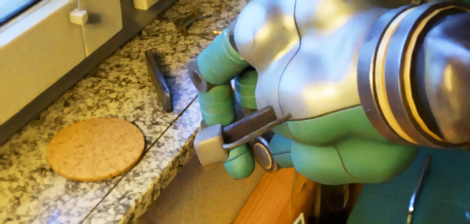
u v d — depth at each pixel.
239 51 0.435
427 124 0.360
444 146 0.367
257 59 0.429
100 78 0.757
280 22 0.419
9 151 0.648
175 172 0.647
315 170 0.448
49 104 0.713
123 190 0.600
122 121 0.677
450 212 0.820
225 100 0.530
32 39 0.629
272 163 0.549
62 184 0.607
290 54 0.420
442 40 0.331
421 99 0.350
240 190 0.944
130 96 0.726
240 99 0.557
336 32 0.405
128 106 0.710
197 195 0.799
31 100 0.650
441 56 0.329
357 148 0.427
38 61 0.645
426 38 0.339
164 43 0.823
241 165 0.543
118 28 0.762
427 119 0.360
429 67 0.336
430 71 0.335
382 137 0.403
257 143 0.555
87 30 0.707
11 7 0.658
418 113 0.357
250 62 0.437
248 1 0.918
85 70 0.758
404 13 0.373
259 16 0.421
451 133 0.340
